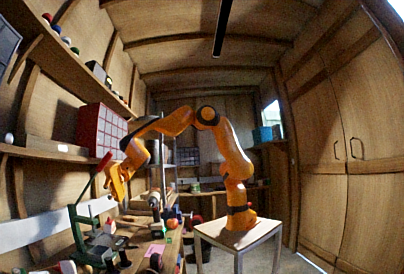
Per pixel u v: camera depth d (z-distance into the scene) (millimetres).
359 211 681
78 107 701
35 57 262
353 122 805
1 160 129
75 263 319
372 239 461
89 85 594
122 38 1142
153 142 1295
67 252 365
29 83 285
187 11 1001
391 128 443
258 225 753
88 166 796
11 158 228
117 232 718
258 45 1517
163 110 2758
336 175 1005
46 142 314
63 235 440
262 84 2427
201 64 1851
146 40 1265
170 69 1865
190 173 2622
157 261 415
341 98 902
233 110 2844
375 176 582
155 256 433
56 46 283
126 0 693
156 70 1829
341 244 782
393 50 255
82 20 538
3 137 139
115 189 584
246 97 2906
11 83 195
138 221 950
